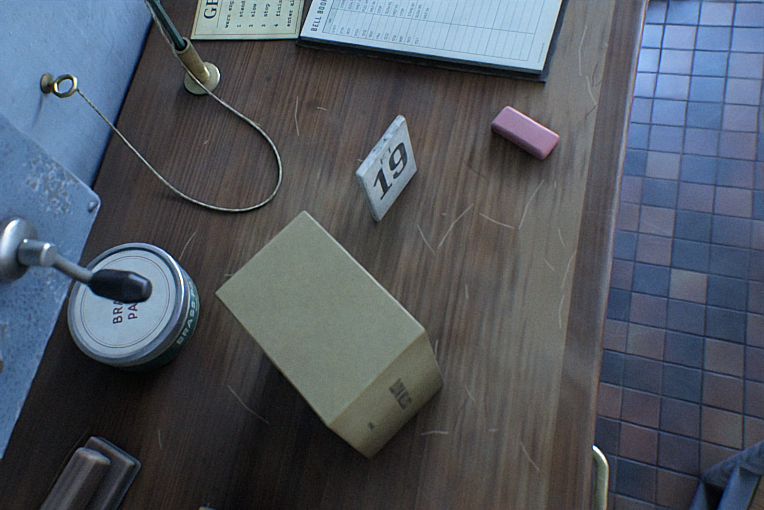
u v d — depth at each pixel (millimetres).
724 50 1598
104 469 585
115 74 741
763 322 1392
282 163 686
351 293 467
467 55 675
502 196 628
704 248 1458
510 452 555
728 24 1618
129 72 763
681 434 1352
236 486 587
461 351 588
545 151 624
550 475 544
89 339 616
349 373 448
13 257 433
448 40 685
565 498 538
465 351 588
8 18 600
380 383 457
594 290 585
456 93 674
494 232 618
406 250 628
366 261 632
